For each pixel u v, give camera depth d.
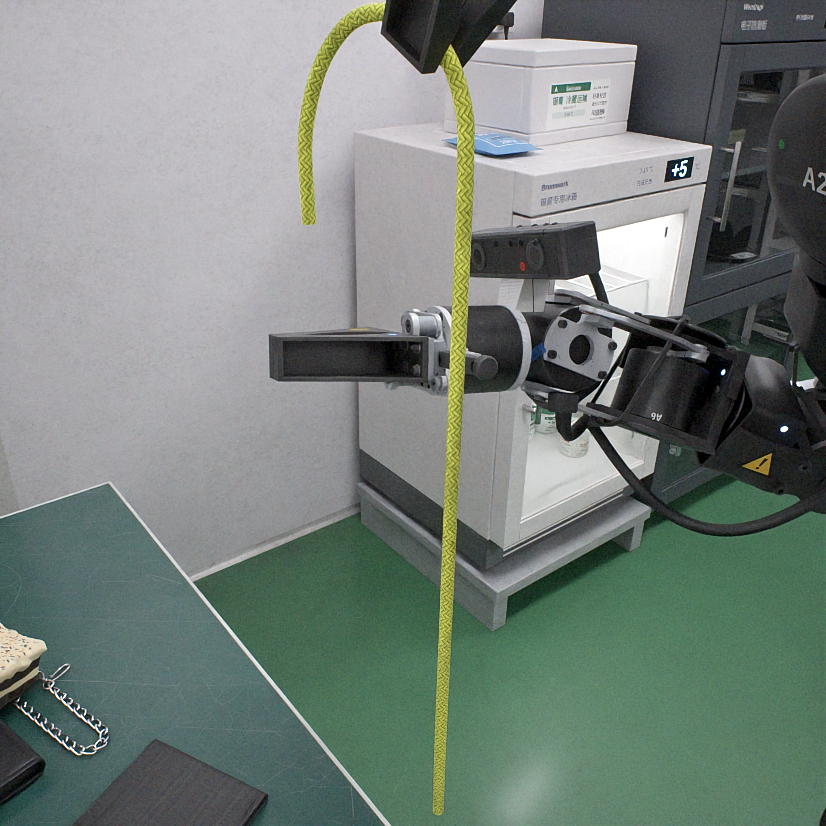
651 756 1.485
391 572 1.940
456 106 0.318
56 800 0.553
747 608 1.846
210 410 1.770
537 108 1.493
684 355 0.529
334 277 1.839
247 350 1.770
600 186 1.419
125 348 1.593
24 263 1.416
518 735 1.523
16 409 1.505
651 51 1.663
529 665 1.681
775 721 1.560
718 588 1.907
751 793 1.419
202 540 1.892
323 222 1.765
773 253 1.974
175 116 1.481
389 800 1.397
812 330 0.492
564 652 1.716
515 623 1.792
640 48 1.681
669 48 1.629
